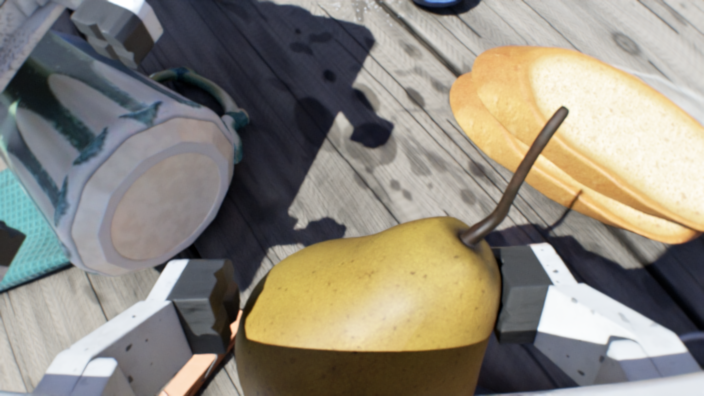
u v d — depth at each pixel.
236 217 0.247
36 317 0.245
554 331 0.085
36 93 0.179
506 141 0.218
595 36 0.253
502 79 0.214
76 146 0.159
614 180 0.181
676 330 0.191
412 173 0.240
